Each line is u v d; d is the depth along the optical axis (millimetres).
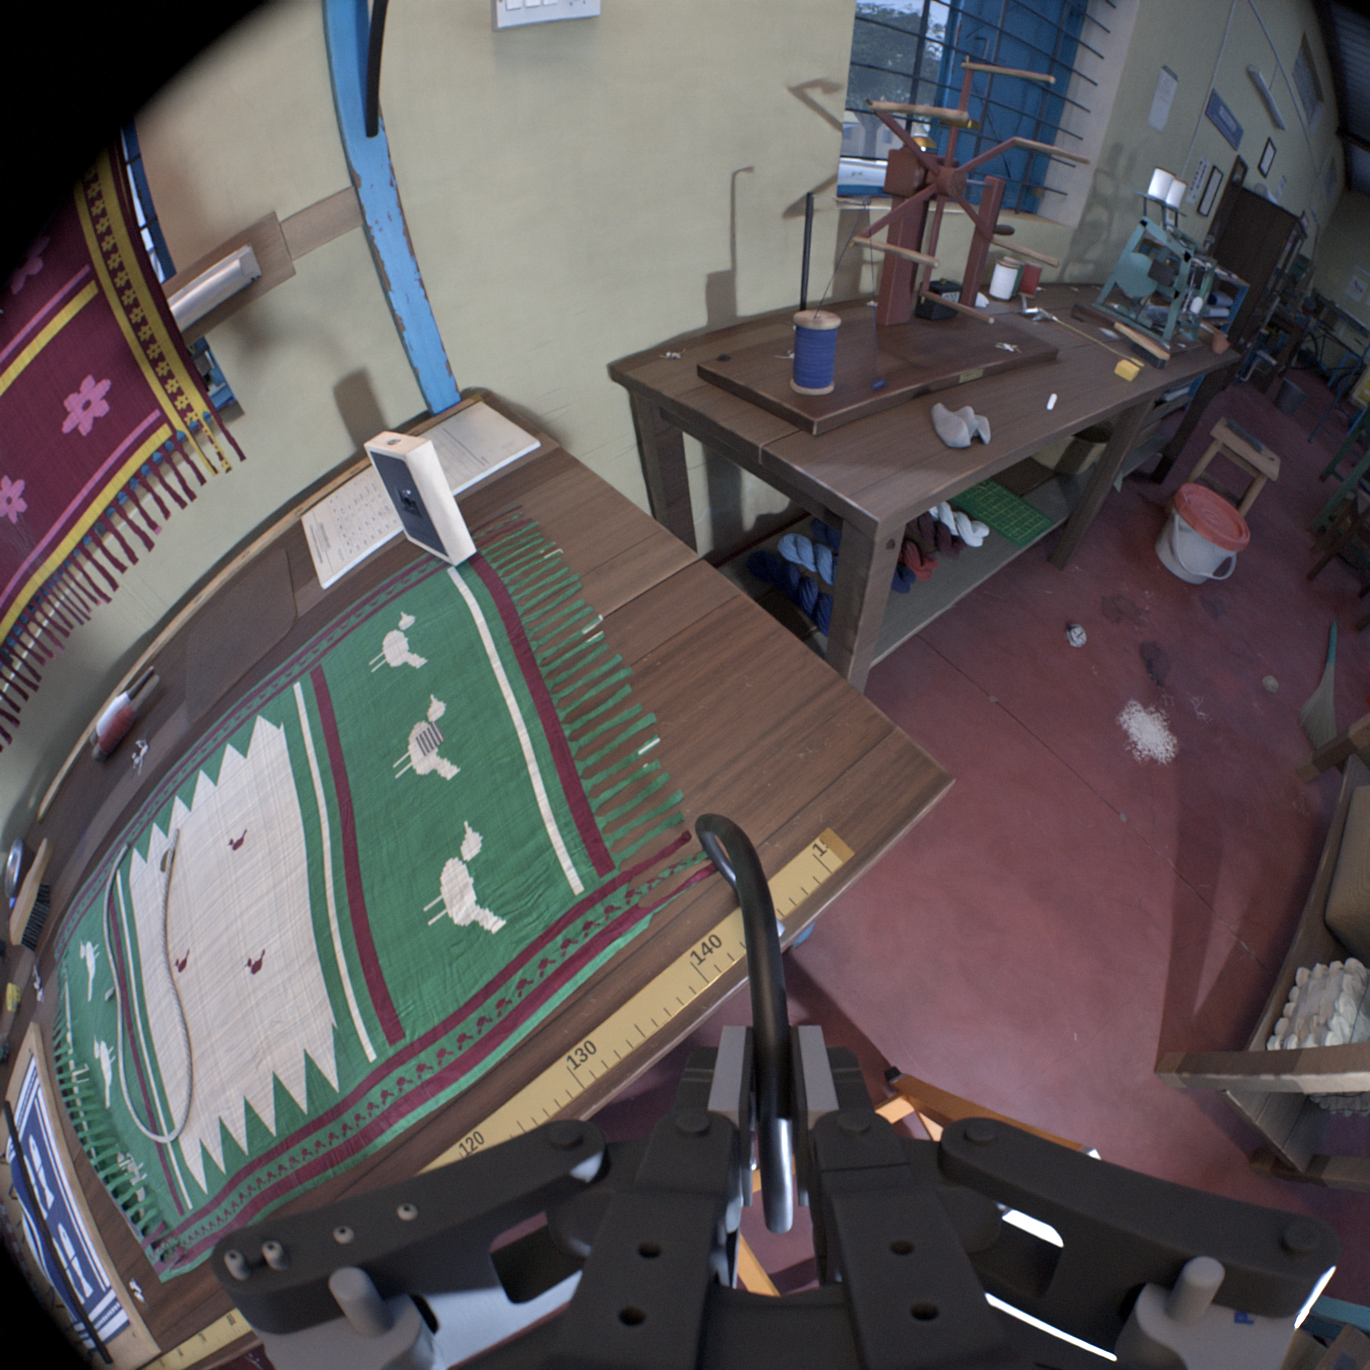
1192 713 1412
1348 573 1988
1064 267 1283
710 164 525
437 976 278
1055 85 694
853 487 591
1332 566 1978
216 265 159
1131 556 1707
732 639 405
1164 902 1152
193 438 199
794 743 369
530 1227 758
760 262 756
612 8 192
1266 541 1938
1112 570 1655
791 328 825
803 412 623
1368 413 1894
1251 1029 1008
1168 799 1277
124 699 316
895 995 1039
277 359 341
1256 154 1077
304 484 498
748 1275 623
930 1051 992
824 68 422
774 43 345
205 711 341
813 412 624
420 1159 227
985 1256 58
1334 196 2231
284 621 393
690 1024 286
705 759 360
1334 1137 848
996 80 664
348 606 406
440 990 275
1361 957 852
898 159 510
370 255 335
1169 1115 924
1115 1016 1030
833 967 1058
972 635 1459
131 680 346
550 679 380
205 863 281
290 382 379
